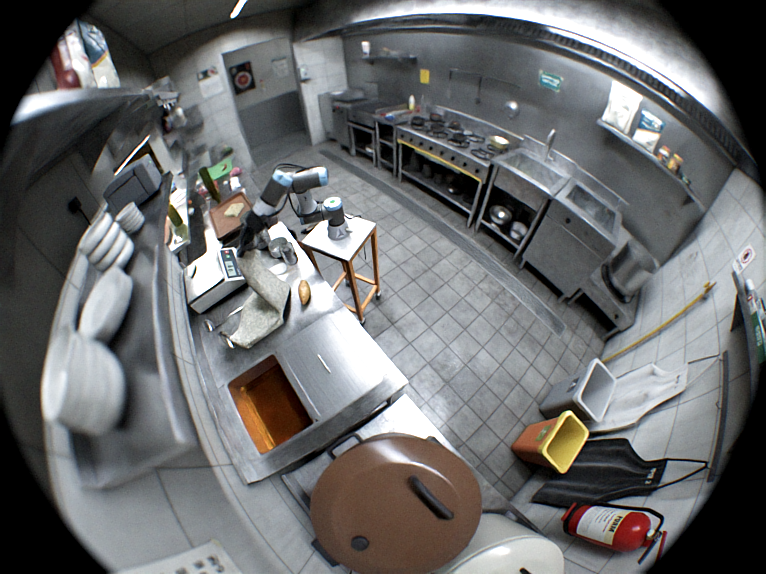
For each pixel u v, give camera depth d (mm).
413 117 2194
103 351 164
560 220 1387
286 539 374
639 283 1088
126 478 115
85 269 287
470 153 1849
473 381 1473
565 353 1494
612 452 527
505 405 1342
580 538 254
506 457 1123
